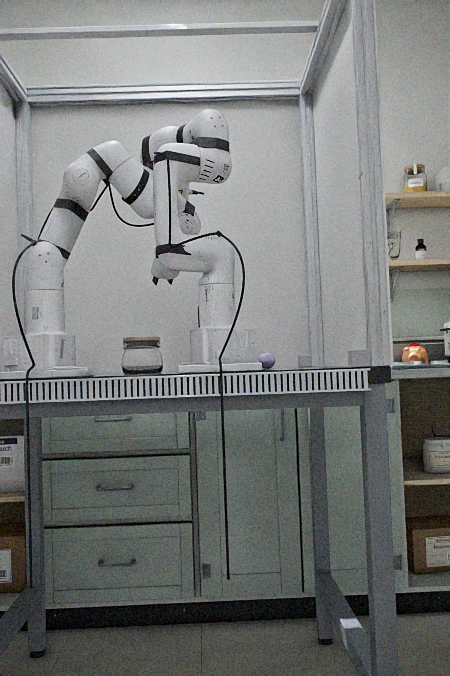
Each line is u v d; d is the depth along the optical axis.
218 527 2.207
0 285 1.916
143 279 2.151
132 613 2.255
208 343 1.346
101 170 1.444
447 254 2.841
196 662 1.960
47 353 1.338
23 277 2.106
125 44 2.853
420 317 2.822
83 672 1.921
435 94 2.876
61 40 2.847
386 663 1.308
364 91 1.356
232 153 2.177
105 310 2.144
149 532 2.201
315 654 1.985
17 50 2.839
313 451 2.076
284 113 2.187
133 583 2.194
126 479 2.211
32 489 2.056
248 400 1.330
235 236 2.164
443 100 2.876
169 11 2.865
